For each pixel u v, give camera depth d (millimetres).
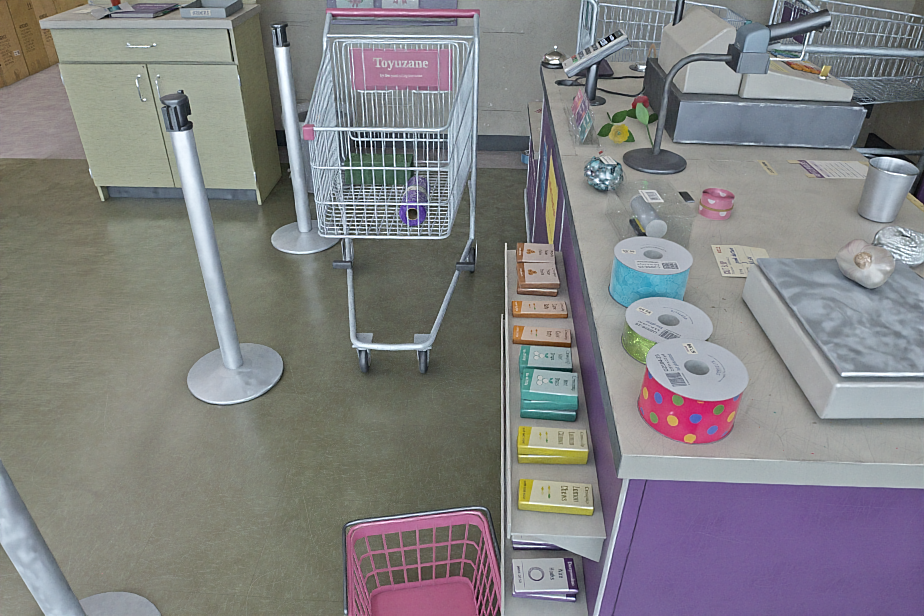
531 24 3642
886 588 866
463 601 1567
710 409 707
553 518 919
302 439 2013
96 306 2606
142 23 2884
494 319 2553
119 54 2984
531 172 2798
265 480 1876
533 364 1140
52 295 2671
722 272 1047
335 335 2458
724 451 726
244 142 3193
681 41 1566
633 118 1691
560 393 1048
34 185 3597
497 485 1870
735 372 737
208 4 3109
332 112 2351
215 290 2045
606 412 819
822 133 1502
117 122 3166
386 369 2296
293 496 1830
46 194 3497
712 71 1493
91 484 1854
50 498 1809
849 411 749
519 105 3896
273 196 3481
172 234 3119
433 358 2349
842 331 790
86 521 1747
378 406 2139
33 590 1245
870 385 729
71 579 1602
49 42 5759
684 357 759
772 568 852
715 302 976
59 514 1765
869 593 873
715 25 1492
